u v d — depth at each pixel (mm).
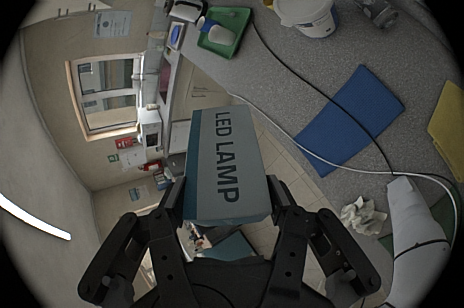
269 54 410
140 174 2688
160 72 1375
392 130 193
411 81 118
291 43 338
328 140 340
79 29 468
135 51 1063
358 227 253
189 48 793
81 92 1003
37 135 578
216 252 1962
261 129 1629
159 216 66
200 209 92
